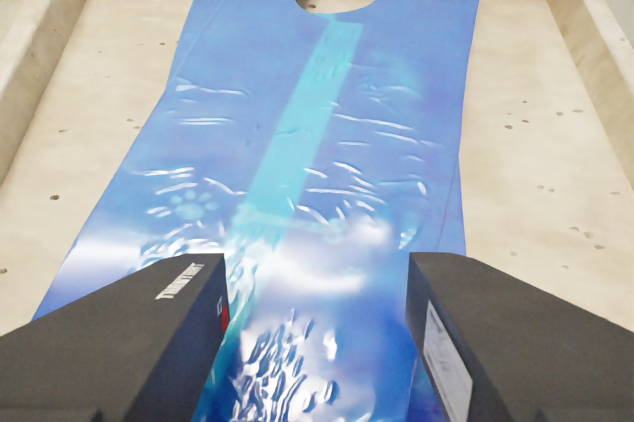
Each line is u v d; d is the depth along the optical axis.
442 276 0.103
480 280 0.101
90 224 0.163
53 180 0.209
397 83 0.205
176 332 0.079
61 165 0.214
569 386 0.063
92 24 0.270
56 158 0.216
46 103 0.235
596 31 0.241
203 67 0.210
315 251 0.159
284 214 0.167
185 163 0.178
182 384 0.083
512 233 0.199
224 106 0.196
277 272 0.154
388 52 0.218
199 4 0.241
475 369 0.071
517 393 0.062
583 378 0.065
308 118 0.194
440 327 0.089
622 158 0.220
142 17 0.275
